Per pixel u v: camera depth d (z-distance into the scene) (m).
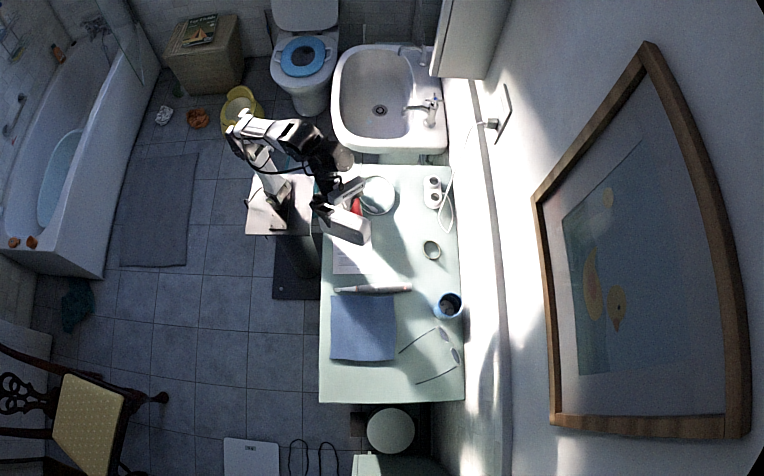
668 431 0.279
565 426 0.510
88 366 1.840
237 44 2.358
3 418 1.270
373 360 1.164
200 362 1.907
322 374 1.149
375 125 1.631
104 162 2.009
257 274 2.096
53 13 1.809
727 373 0.215
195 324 1.981
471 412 1.054
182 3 2.093
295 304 2.043
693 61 0.274
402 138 1.447
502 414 0.798
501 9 0.795
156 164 2.331
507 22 0.816
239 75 2.523
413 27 2.388
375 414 1.561
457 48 0.931
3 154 1.608
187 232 2.174
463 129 1.227
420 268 1.278
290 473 1.709
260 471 1.689
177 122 2.465
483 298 1.015
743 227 0.229
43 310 1.939
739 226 0.235
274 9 2.016
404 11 2.310
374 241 1.308
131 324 1.957
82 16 1.954
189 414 1.797
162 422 1.766
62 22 1.936
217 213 2.221
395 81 1.715
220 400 1.839
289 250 1.660
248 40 2.525
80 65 2.194
